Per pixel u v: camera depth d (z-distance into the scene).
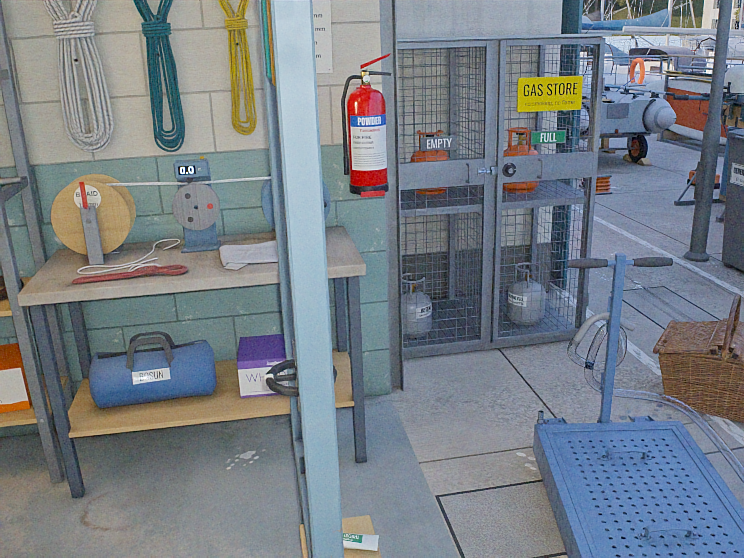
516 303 3.574
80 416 2.414
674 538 1.850
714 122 4.330
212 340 2.812
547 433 2.370
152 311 2.727
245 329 2.822
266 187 2.411
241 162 2.599
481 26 3.570
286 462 2.574
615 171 7.637
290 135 0.854
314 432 0.999
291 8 0.805
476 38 2.881
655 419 2.761
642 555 1.931
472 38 2.878
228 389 2.576
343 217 2.741
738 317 2.854
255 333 2.836
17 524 2.261
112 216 2.348
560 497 2.038
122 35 2.379
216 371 2.721
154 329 2.752
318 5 2.460
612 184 6.998
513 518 2.228
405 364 3.316
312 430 0.997
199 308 2.758
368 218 2.761
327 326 0.947
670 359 2.752
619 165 7.970
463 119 3.717
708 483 2.071
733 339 2.682
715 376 2.675
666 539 1.848
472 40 2.920
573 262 2.249
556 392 3.004
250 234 2.665
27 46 2.334
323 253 0.912
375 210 2.755
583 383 3.071
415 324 3.466
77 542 2.174
